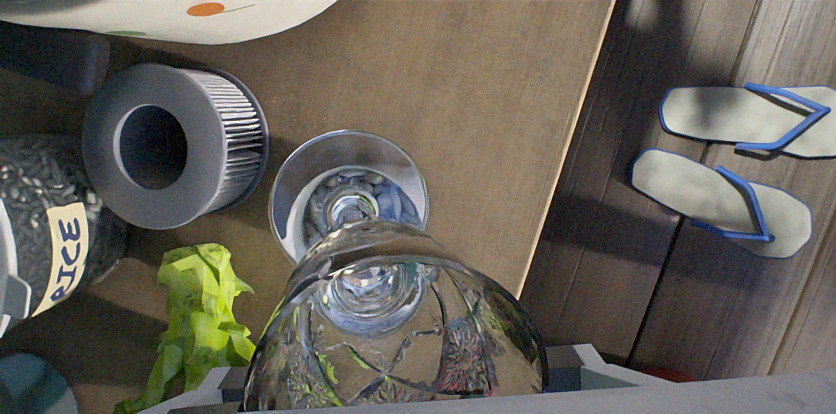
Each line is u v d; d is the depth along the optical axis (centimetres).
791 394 12.0
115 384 55.5
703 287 96.3
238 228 50.6
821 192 90.8
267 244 50.3
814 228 91.7
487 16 44.2
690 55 92.3
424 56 45.5
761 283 94.4
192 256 46.0
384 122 46.8
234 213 50.5
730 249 94.7
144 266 53.1
